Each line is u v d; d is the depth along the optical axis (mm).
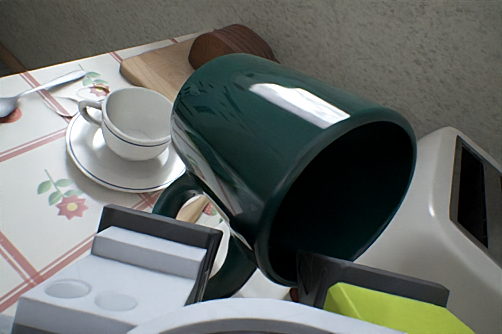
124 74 423
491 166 359
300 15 542
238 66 145
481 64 440
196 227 73
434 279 232
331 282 78
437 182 272
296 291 354
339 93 112
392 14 469
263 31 592
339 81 560
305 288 103
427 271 234
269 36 591
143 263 64
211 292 121
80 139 326
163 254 64
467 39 435
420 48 470
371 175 150
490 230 263
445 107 489
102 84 401
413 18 458
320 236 152
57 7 887
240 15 602
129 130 365
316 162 179
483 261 230
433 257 229
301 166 92
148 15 723
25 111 330
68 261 267
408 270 242
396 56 493
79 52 930
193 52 468
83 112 311
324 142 92
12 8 1013
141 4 719
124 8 753
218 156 119
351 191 158
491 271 228
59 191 298
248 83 129
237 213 108
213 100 133
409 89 505
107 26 813
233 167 110
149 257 64
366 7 483
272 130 103
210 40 440
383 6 471
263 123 108
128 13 753
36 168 300
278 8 557
